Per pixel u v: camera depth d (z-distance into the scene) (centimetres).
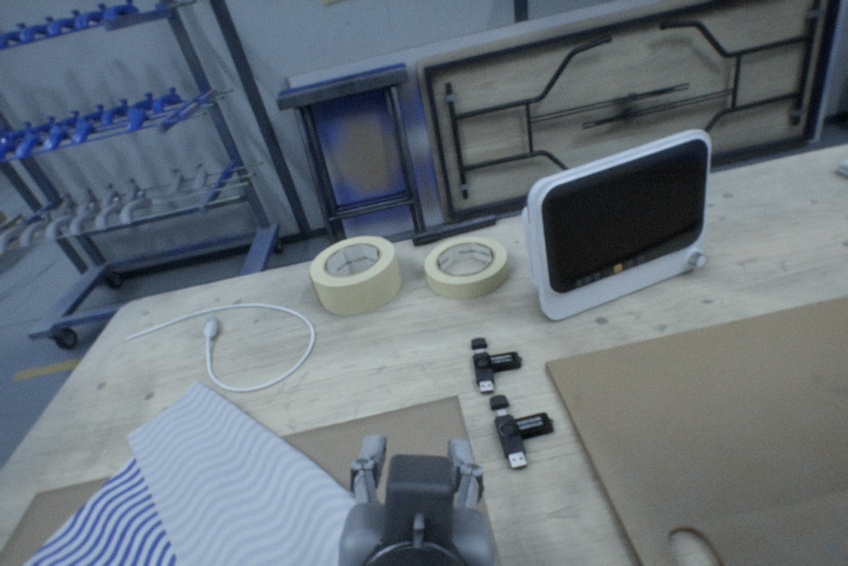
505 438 38.8
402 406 45.0
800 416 35.4
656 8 187.9
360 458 23.1
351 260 64.8
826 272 48.3
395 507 14.5
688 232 49.7
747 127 212.5
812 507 30.2
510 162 213.2
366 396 47.0
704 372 40.3
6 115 195.0
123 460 46.4
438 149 204.4
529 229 49.2
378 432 43.0
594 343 46.7
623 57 195.6
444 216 223.3
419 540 14.3
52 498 44.3
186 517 39.4
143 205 173.9
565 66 188.8
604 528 32.5
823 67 198.4
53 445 50.2
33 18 176.4
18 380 189.8
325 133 204.0
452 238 69.2
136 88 193.6
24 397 179.6
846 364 38.2
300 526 36.1
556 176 43.4
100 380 58.0
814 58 200.5
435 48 191.3
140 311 70.0
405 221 225.1
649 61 197.0
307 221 235.9
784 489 31.4
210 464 43.4
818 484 31.3
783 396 37.0
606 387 41.0
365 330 55.6
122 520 40.6
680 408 37.9
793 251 52.0
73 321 189.7
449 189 212.7
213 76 193.6
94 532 40.2
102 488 43.9
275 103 202.0
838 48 210.2
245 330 60.5
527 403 42.4
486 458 38.7
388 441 42.0
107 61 186.9
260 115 204.0
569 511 33.9
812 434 34.1
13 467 48.7
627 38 192.4
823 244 51.9
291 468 40.4
